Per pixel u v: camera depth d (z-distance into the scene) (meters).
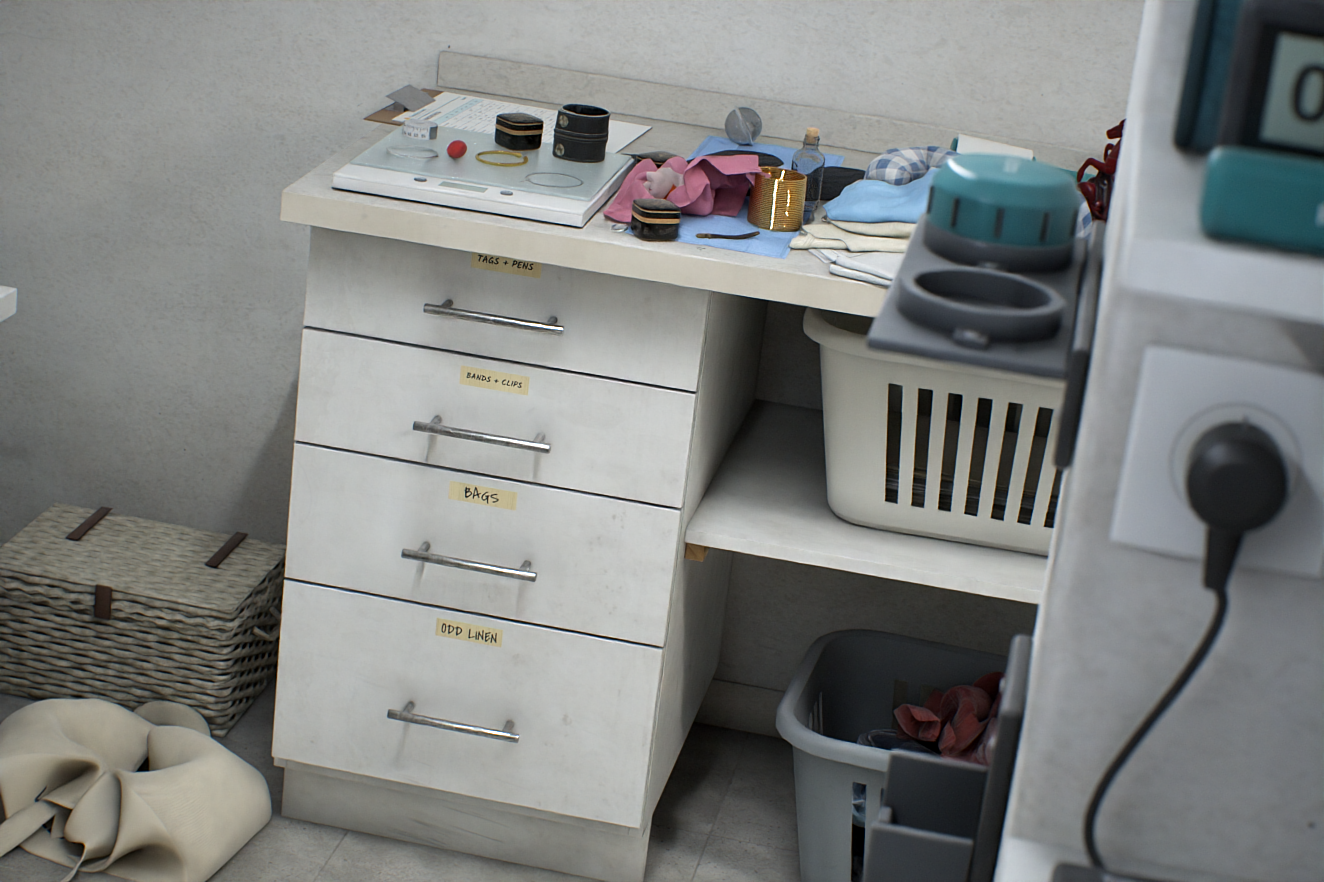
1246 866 1.074
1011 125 3.553
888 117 3.582
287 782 3.469
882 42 3.552
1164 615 1.047
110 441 3.962
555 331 3.082
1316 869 1.068
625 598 3.217
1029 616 3.763
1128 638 1.053
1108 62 3.501
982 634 3.785
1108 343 1.022
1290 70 0.827
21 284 3.911
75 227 3.866
